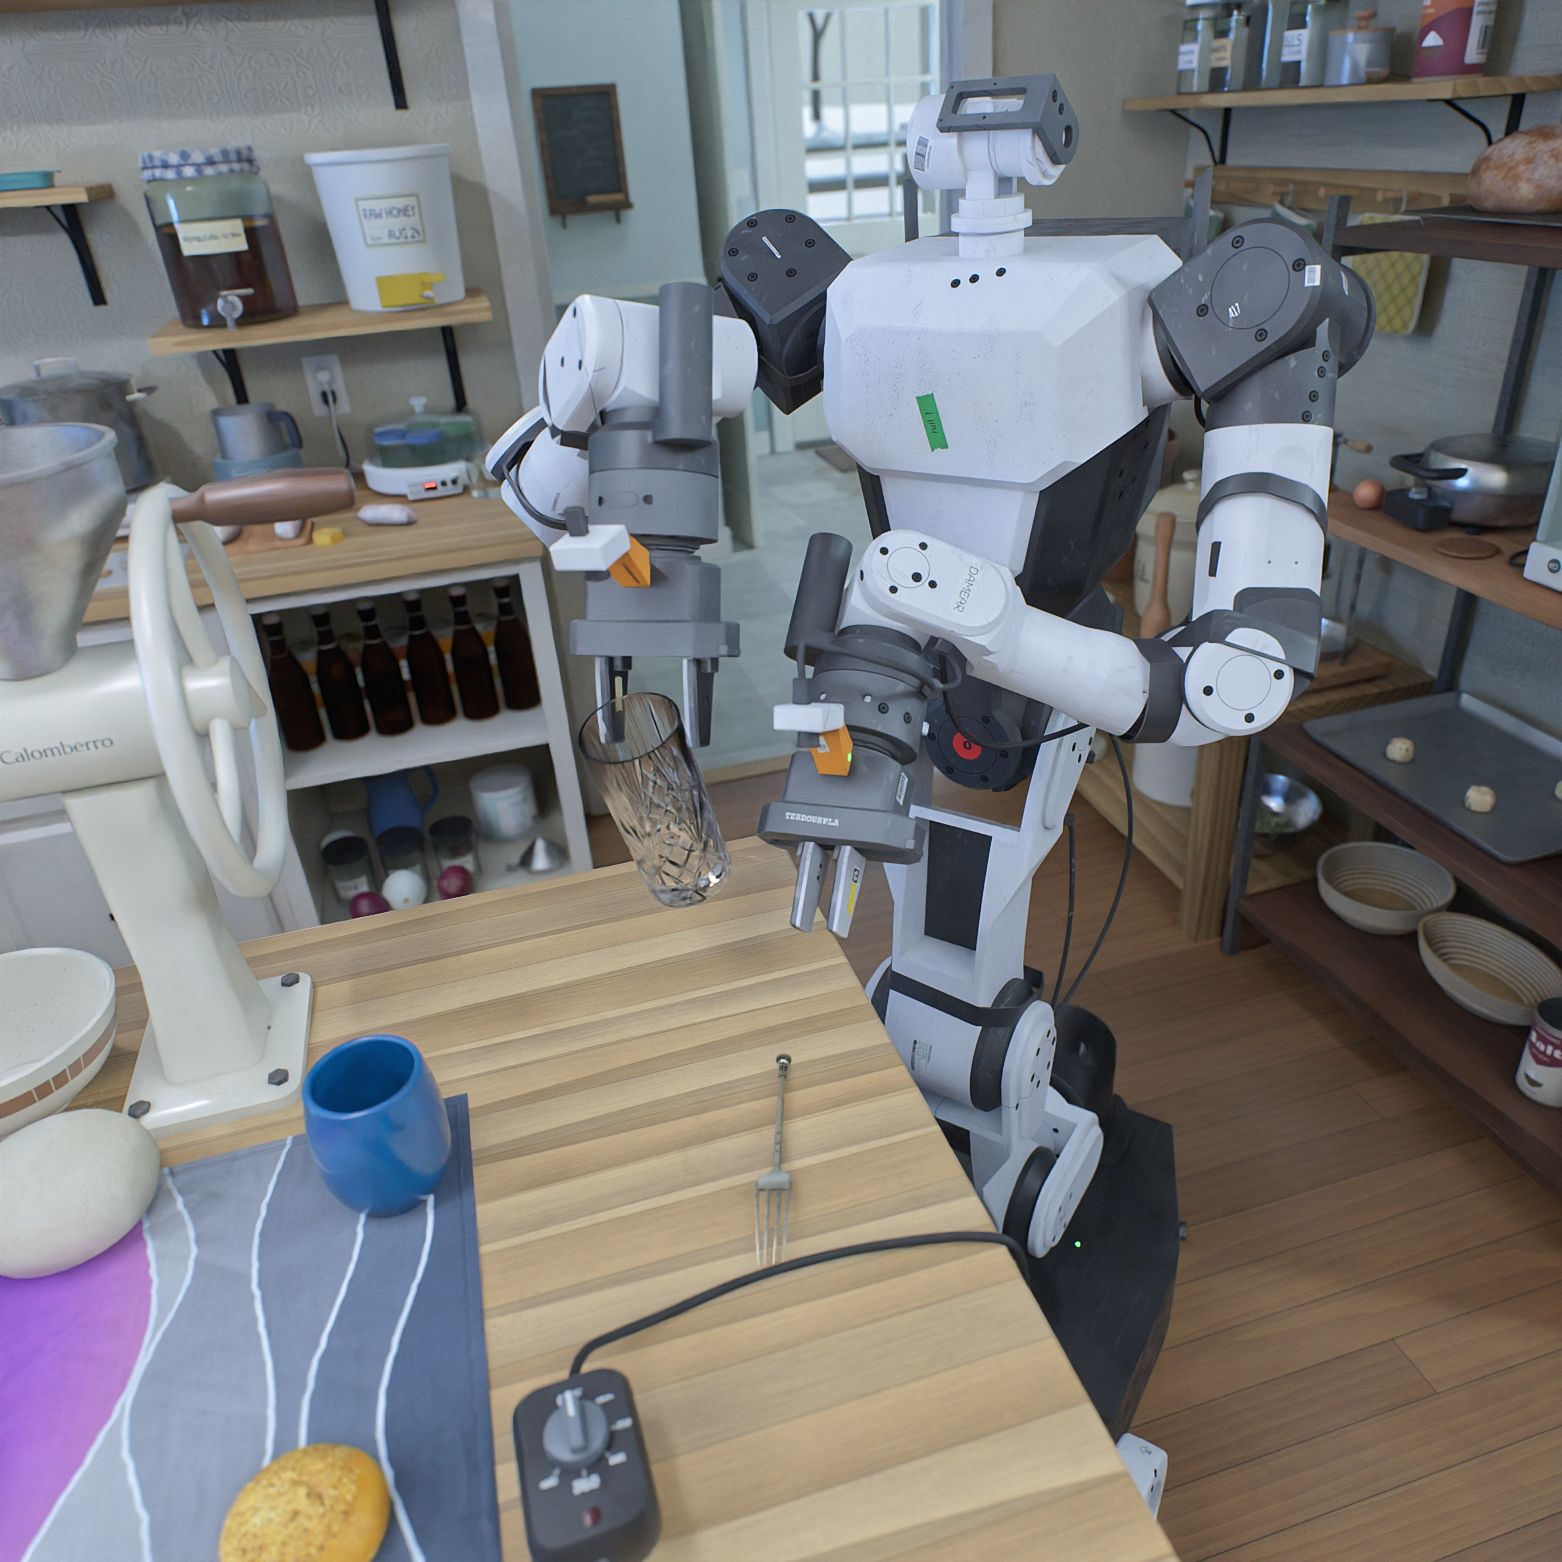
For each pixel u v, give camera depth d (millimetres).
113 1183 729
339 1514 559
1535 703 2027
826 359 1024
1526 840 1736
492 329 2408
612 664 827
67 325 2203
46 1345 686
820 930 988
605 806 2963
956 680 873
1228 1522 1419
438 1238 735
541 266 2495
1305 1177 1855
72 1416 646
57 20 2003
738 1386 639
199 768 663
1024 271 900
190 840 818
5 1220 702
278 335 2055
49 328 2197
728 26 5090
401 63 2164
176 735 650
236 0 2030
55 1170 719
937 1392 629
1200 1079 2051
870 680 843
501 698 2404
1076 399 899
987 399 928
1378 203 2124
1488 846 1690
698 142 4173
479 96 2209
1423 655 2251
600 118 3824
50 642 708
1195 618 920
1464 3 1773
